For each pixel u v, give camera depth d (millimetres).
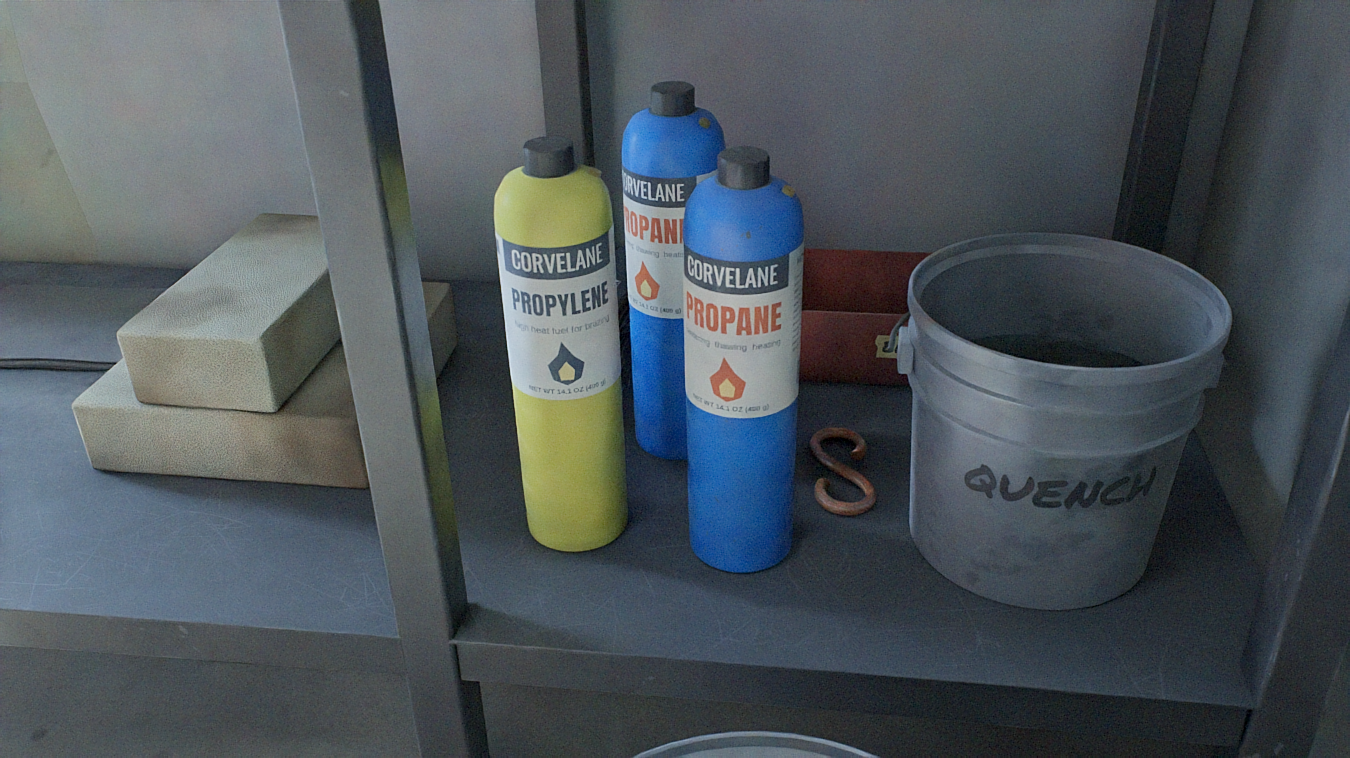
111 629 795
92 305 1161
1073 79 1062
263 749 914
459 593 762
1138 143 1019
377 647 772
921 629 754
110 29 1160
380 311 635
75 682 982
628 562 817
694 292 710
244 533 856
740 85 1104
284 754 909
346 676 979
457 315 1147
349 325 642
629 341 1077
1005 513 733
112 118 1209
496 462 927
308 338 916
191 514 877
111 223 1272
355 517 869
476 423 977
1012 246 822
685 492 887
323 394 899
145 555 837
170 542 849
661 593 789
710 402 740
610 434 792
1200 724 711
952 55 1065
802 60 1085
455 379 1040
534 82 1129
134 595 800
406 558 723
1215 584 786
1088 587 756
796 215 689
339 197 603
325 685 971
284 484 908
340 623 771
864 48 1072
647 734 917
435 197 1205
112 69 1181
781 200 683
